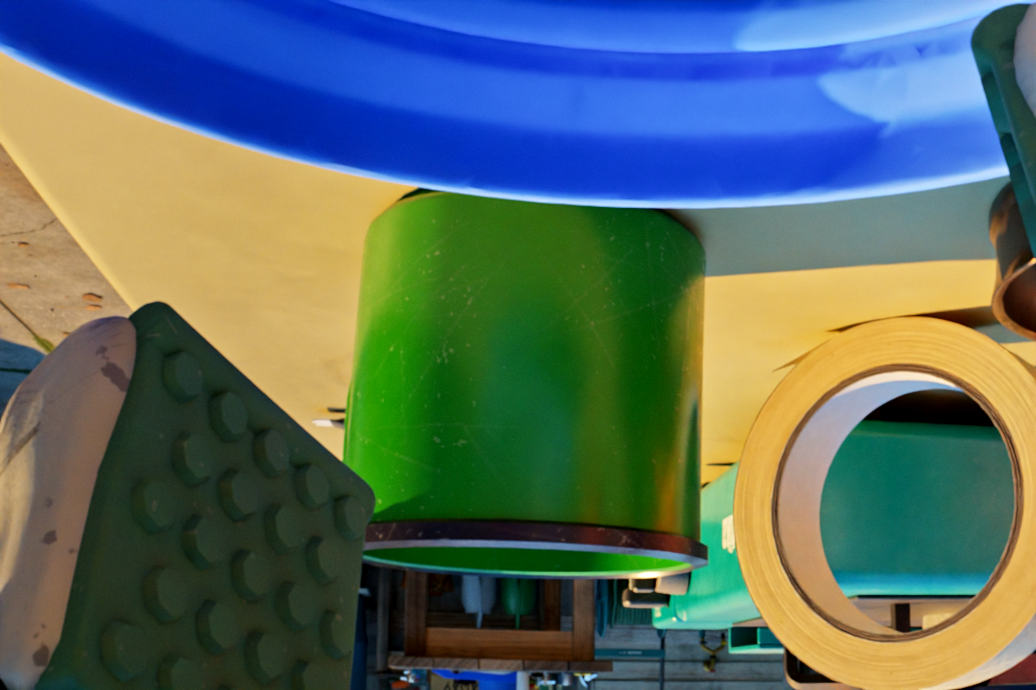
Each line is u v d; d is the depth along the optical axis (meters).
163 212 0.273
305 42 0.170
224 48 0.162
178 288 0.329
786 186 0.198
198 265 0.311
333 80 0.175
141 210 0.270
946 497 0.470
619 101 0.196
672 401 0.281
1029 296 0.325
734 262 0.332
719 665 7.521
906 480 0.466
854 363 0.388
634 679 7.303
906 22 0.189
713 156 0.199
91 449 0.058
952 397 0.498
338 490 0.077
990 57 0.059
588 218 0.270
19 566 0.054
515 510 0.249
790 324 0.391
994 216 0.294
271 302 0.346
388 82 0.180
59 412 0.059
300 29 0.169
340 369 0.425
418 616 3.978
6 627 0.052
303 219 0.284
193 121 0.156
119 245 0.292
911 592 0.464
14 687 0.051
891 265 0.339
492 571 0.319
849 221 0.305
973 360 0.373
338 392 0.460
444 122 0.186
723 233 0.310
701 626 0.717
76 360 0.061
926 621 0.594
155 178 0.253
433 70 0.183
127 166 0.246
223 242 0.296
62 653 0.052
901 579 0.458
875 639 0.367
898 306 0.376
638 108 0.197
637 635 7.347
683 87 0.198
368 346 0.265
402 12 0.175
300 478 0.073
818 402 0.390
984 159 0.190
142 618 0.057
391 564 0.296
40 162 0.238
